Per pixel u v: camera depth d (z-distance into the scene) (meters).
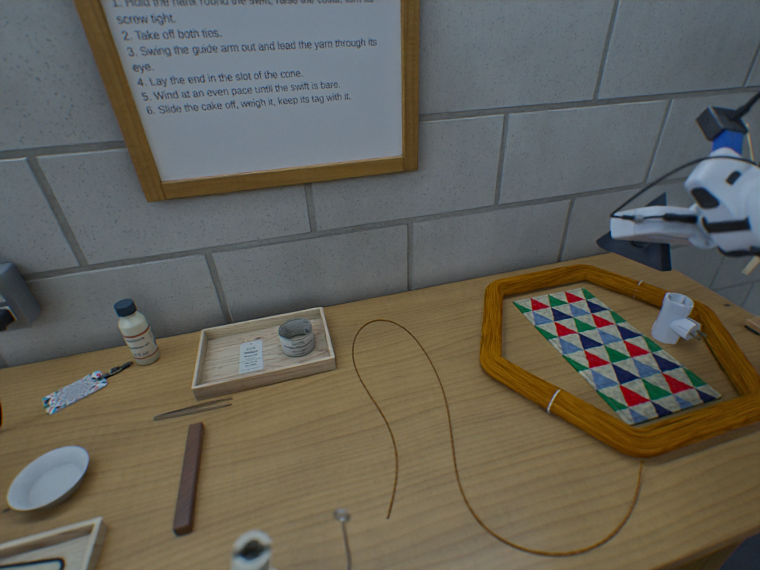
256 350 0.775
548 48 0.751
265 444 0.605
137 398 0.687
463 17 0.683
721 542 0.482
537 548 0.477
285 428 0.628
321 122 0.690
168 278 0.764
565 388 0.682
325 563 0.470
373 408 0.657
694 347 0.758
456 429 0.619
